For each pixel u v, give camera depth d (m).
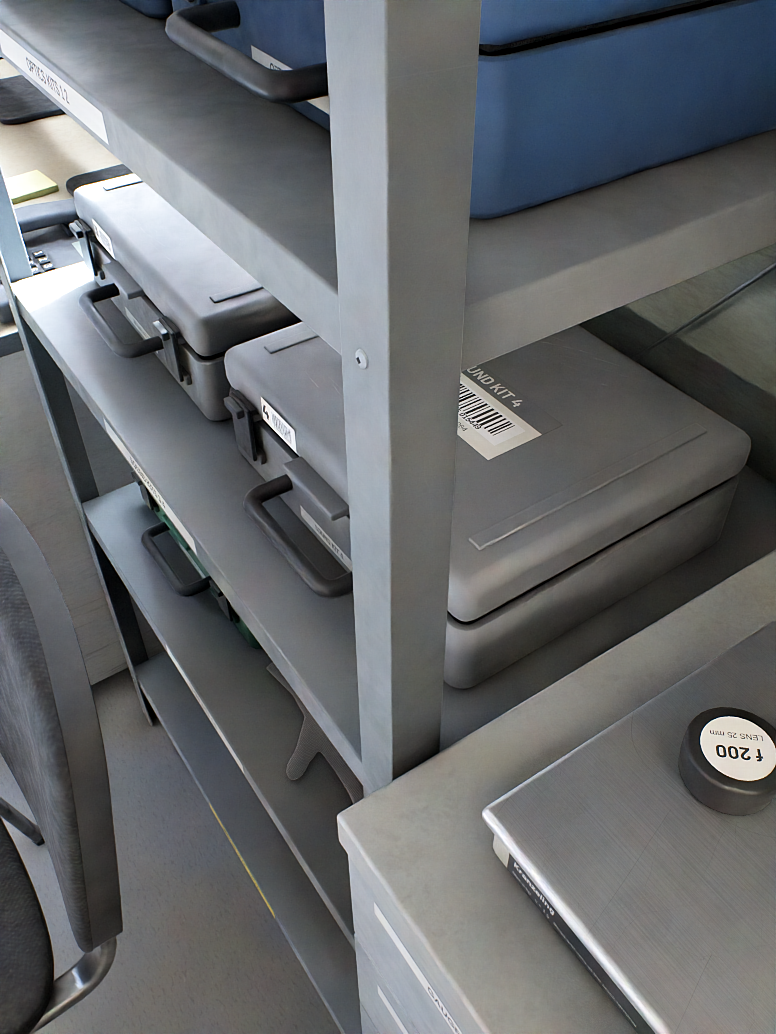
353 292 0.344
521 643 0.639
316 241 0.395
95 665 1.589
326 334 0.387
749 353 0.775
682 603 0.693
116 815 1.488
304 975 1.307
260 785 0.966
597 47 0.378
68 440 1.217
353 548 0.448
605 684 0.568
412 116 0.286
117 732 1.601
